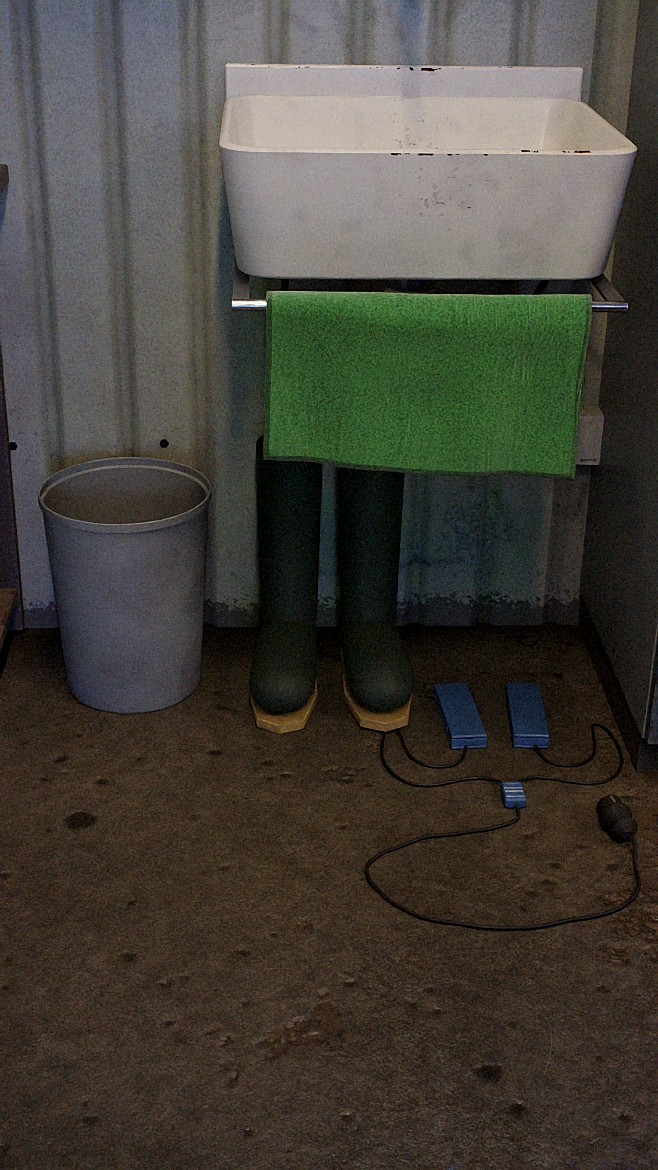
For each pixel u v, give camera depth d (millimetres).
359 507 2226
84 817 1990
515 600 2469
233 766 2105
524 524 2408
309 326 1761
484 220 1784
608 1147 1503
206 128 2112
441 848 1941
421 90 2086
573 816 2009
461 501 2386
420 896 1853
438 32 2077
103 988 1698
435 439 1827
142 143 2117
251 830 1970
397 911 1827
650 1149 1501
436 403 1810
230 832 1966
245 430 2317
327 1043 1626
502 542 2421
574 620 2492
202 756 2125
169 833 1961
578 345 1779
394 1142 1504
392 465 1836
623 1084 1580
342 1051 1615
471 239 1797
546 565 2442
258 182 1749
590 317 1767
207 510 2176
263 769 2098
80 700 2247
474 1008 1678
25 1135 1505
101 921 1802
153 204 2156
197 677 2281
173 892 1853
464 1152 1494
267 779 2076
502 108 2092
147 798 2031
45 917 1807
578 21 2065
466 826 1985
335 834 1965
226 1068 1591
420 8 2050
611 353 2227
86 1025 1645
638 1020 1665
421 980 1718
